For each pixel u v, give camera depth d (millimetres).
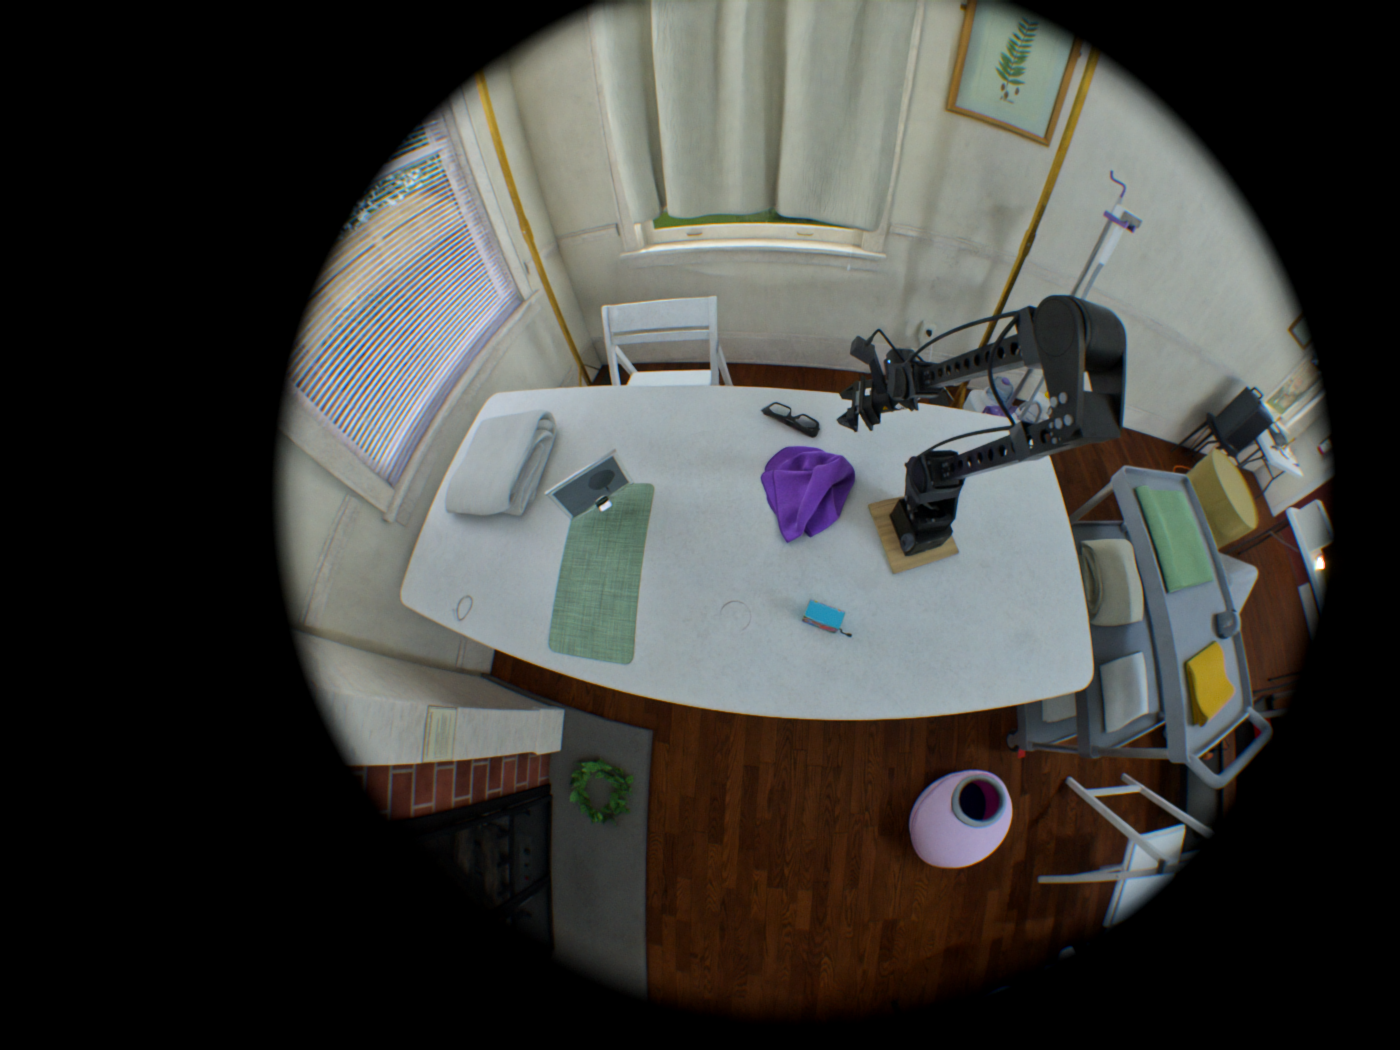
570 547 681
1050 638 632
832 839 917
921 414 918
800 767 1069
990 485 820
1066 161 807
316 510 374
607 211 1182
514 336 1179
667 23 358
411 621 712
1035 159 850
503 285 1036
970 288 1498
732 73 532
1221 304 1002
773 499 767
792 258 1461
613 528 711
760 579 683
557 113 705
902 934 664
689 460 808
